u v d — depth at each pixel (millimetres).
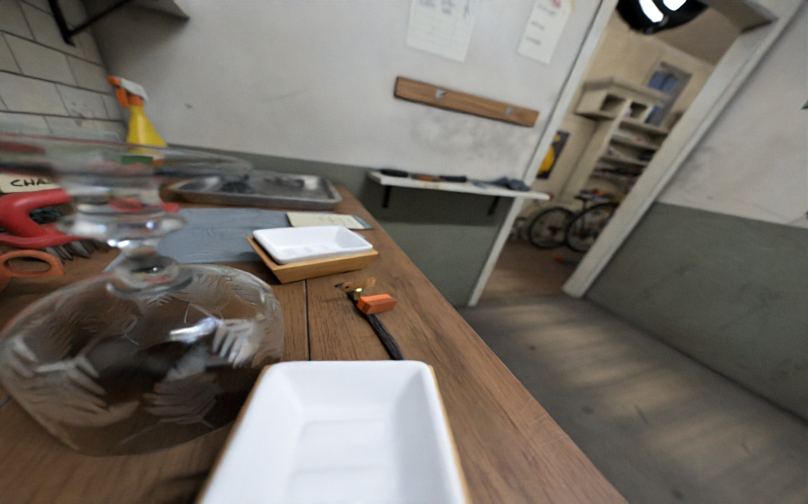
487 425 171
